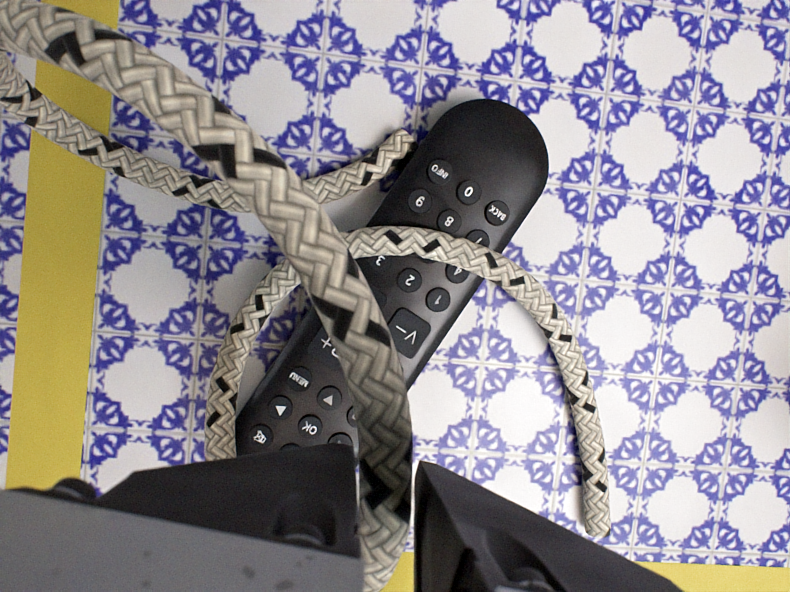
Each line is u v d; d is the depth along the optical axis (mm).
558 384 262
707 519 276
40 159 230
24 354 236
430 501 108
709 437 272
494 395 259
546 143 252
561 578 75
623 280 261
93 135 203
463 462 260
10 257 232
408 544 261
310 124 241
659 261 262
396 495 117
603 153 255
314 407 230
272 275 225
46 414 239
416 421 256
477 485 117
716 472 274
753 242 266
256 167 106
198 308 242
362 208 246
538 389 261
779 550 282
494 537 88
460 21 244
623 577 81
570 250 257
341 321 108
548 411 263
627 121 255
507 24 246
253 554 60
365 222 247
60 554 54
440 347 255
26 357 236
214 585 55
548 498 266
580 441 258
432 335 234
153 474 80
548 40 248
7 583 50
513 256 255
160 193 237
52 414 239
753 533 279
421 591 102
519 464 263
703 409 271
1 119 228
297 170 242
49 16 111
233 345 225
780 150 264
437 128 228
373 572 124
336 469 104
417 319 230
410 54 243
